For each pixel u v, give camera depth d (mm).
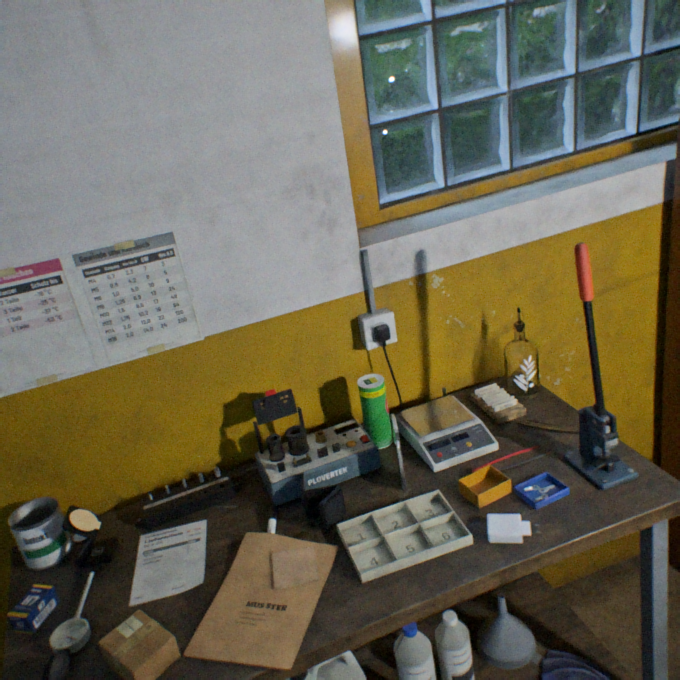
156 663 1343
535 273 2016
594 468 1652
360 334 1887
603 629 2351
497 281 1982
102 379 1695
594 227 2028
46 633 1494
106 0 1435
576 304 2106
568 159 2086
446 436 1787
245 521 1687
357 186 1889
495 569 1449
